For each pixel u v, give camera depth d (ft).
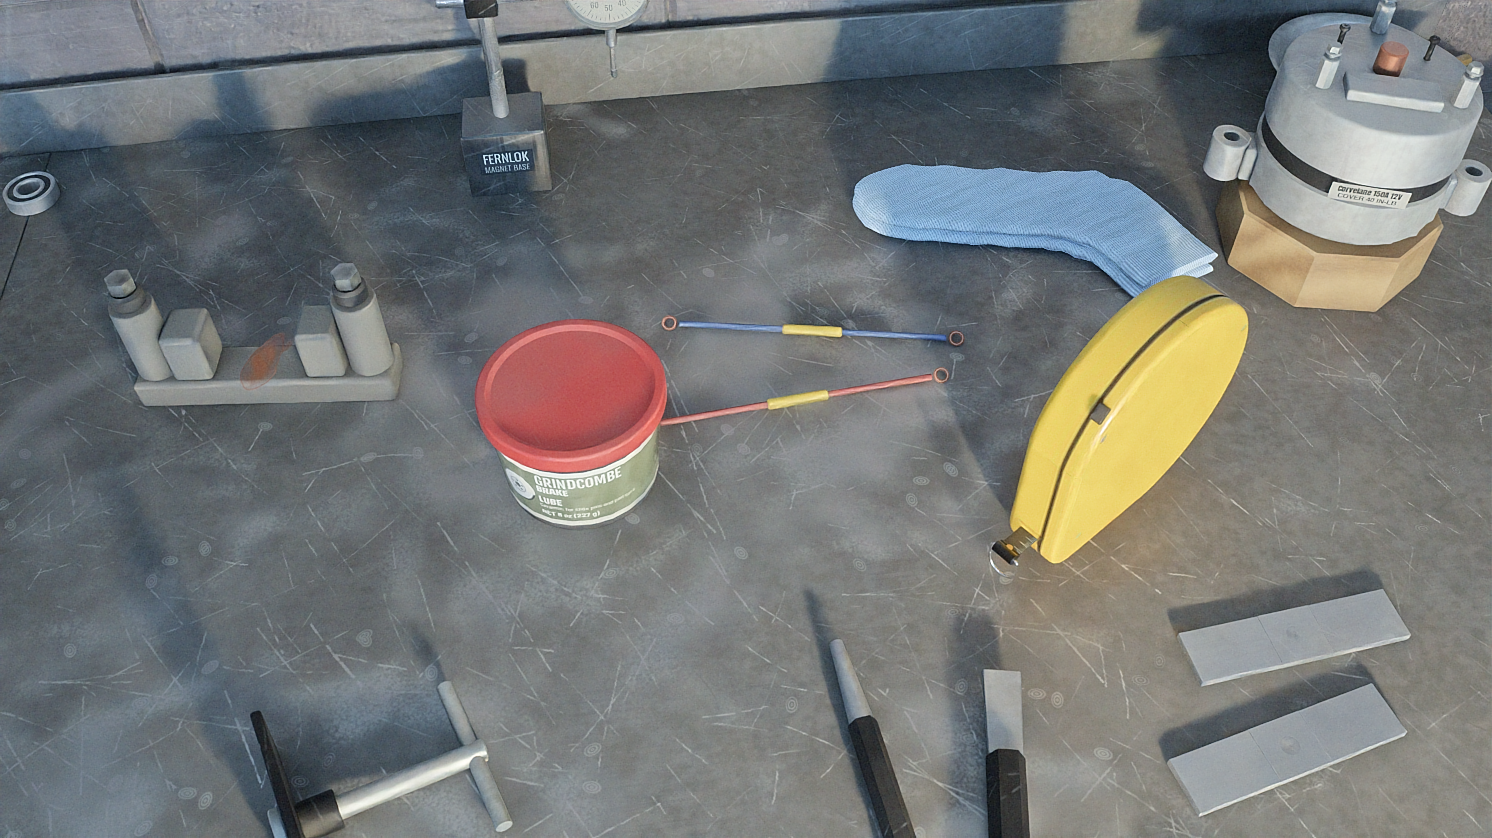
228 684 2.347
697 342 2.899
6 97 3.223
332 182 3.272
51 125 3.303
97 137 3.350
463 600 2.463
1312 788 2.202
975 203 3.121
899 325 2.930
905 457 2.683
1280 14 3.543
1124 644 2.392
